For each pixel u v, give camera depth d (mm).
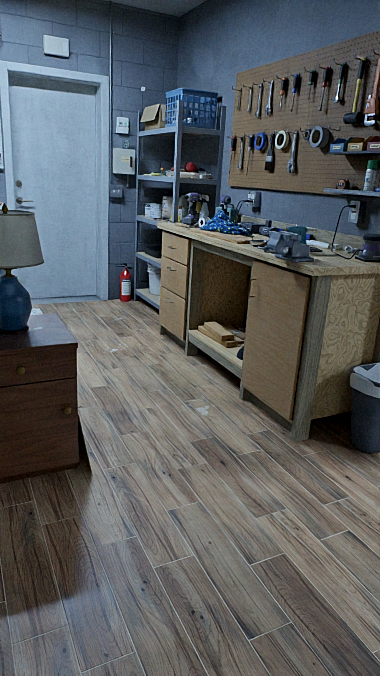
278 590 1545
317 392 2448
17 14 3847
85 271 4903
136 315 4433
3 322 1868
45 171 4451
